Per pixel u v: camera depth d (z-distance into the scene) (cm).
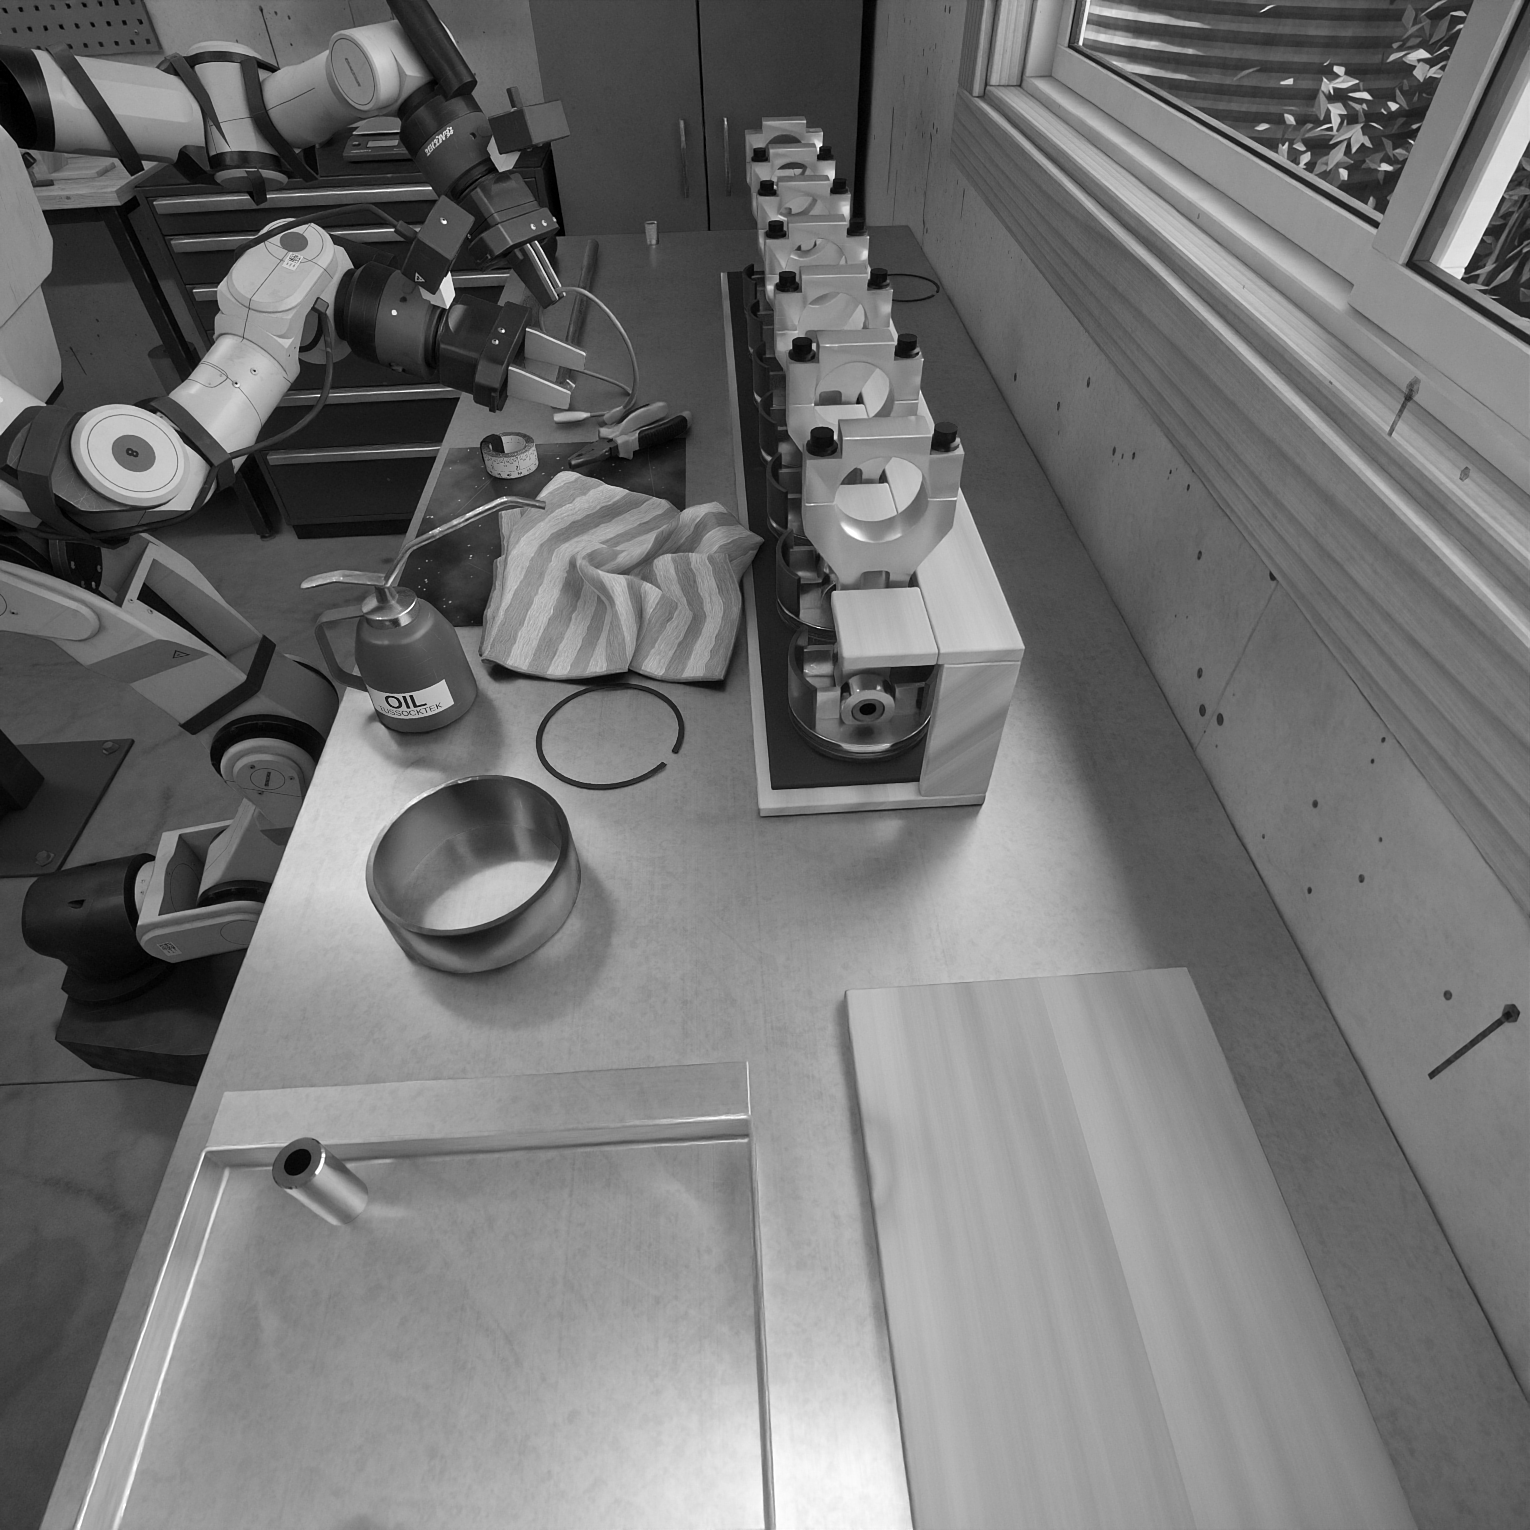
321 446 233.9
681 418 104.3
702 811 66.1
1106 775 68.1
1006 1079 50.7
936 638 55.6
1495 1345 42.3
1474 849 43.6
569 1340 42.8
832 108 188.5
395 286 79.6
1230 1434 39.2
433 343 82.2
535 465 100.0
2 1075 146.6
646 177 195.9
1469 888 44.0
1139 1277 43.7
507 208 91.0
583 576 80.1
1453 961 45.2
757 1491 38.8
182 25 203.6
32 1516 107.0
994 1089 50.3
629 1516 38.2
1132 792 66.9
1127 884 61.2
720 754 70.0
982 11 106.0
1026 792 67.0
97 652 96.7
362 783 68.3
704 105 186.7
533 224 93.0
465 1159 48.7
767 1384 39.4
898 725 66.1
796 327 72.8
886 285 71.2
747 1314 43.5
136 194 188.2
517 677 76.5
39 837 180.1
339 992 56.2
